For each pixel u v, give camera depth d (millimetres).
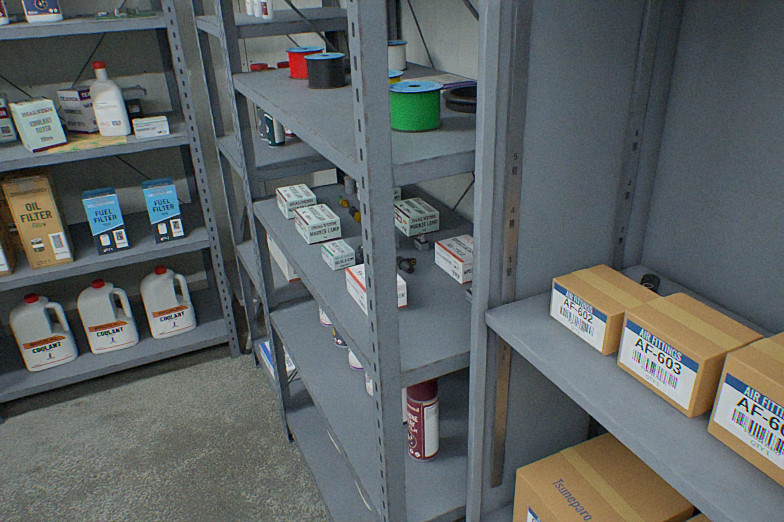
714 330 649
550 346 770
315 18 1577
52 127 1923
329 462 1776
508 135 758
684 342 632
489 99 717
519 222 832
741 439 585
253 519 1747
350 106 1100
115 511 1793
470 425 957
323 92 1230
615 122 834
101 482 1898
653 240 944
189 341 2384
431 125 922
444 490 1168
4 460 2001
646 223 948
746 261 803
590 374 715
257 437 2051
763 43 717
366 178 769
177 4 2292
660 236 929
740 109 763
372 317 876
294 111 1081
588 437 1106
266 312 1822
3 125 2033
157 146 2016
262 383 2316
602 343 744
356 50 703
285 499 1808
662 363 659
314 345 1630
